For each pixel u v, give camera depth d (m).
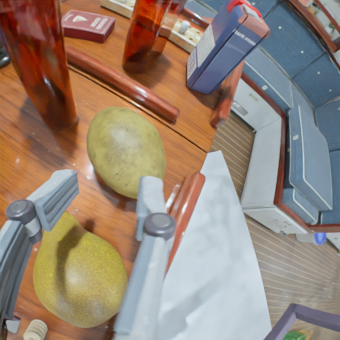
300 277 1.365
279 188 0.875
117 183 0.125
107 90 0.200
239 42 0.160
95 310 0.082
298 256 1.403
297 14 0.758
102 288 0.090
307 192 0.777
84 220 0.156
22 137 0.145
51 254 0.090
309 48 0.934
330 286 1.705
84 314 0.078
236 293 0.330
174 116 0.210
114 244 0.162
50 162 0.154
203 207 0.347
